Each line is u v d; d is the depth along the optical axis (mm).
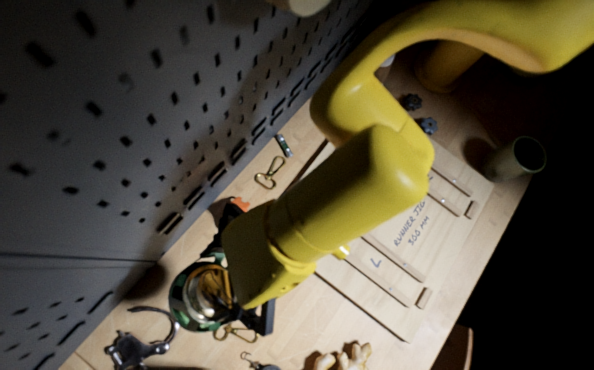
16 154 163
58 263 273
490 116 752
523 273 1704
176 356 520
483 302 1625
